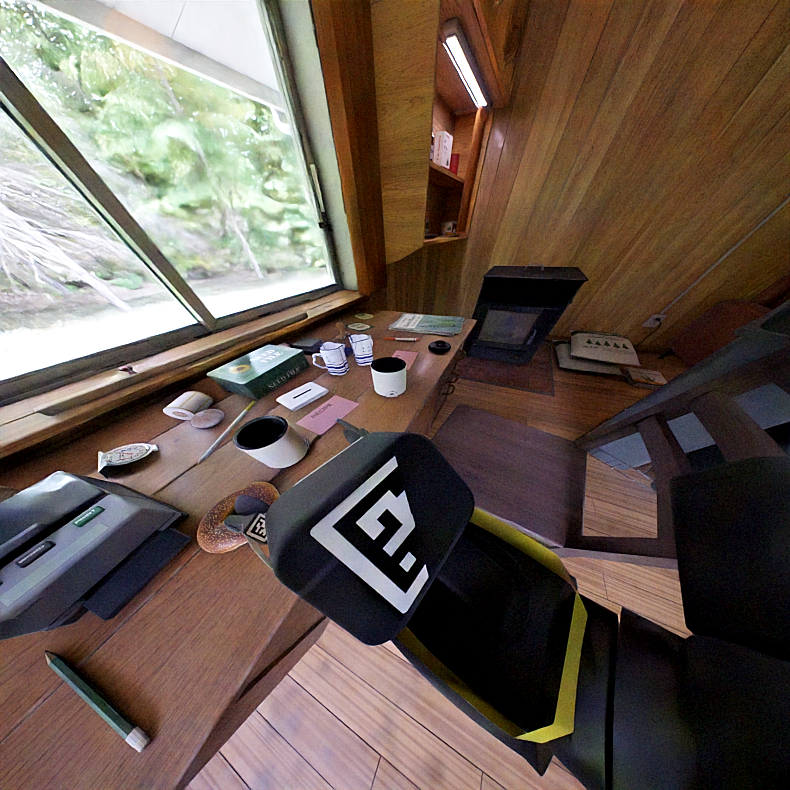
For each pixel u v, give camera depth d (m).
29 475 0.374
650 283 1.571
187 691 0.191
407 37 0.653
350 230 0.833
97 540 0.225
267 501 0.303
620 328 1.860
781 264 1.291
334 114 0.609
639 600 0.673
